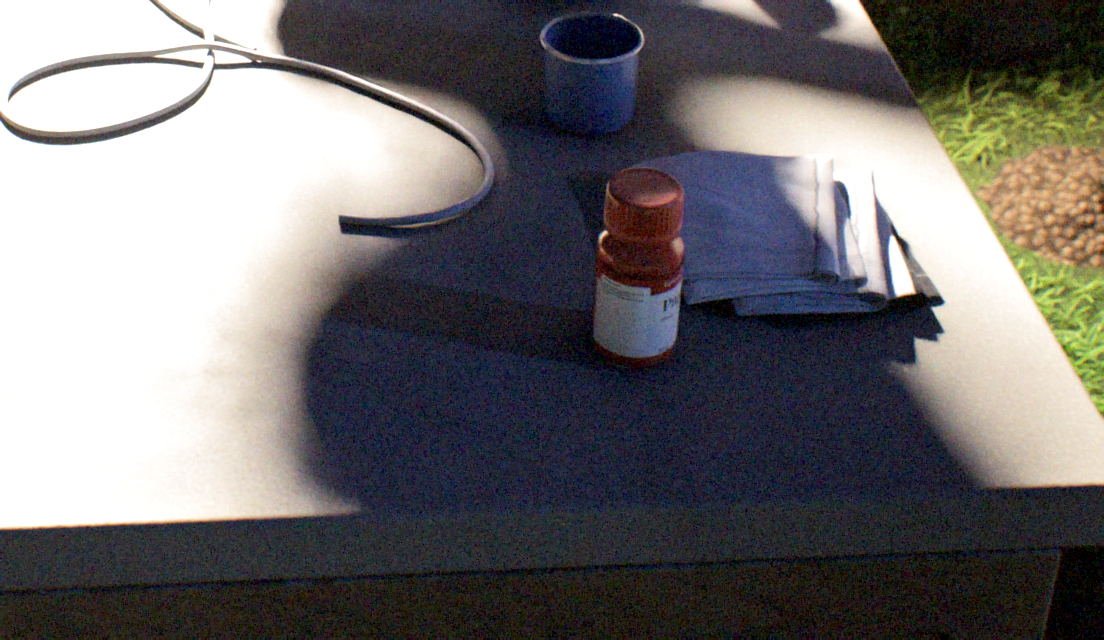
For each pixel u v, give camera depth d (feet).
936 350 3.022
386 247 3.320
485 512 2.722
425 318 3.133
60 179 3.549
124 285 3.239
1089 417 2.867
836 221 3.245
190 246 3.339
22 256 3.325
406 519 2.719
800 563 2.808
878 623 2.873
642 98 3.763
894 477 2.759
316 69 3.879
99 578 2.755
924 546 2.774
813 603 2.848
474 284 3.215
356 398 2.952
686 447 2.830
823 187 3.285
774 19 4.049
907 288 3.103
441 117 3.684
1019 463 2.779
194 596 2.801
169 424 2.908
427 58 3.934
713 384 2.960
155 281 3.247
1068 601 6.034
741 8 4.099
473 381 2.982
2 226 3.412
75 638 2.837
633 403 2.924
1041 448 2.807
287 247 3.328
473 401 2.938
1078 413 2.876
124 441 2.875
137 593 2.795
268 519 2.718
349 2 4.174
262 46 4.001
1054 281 7.725
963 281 3.186
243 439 2.872
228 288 3.223
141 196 3.489
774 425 2.869
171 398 2.964
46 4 4.204
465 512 2.722
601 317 2.974
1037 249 7.921
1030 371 2.968
